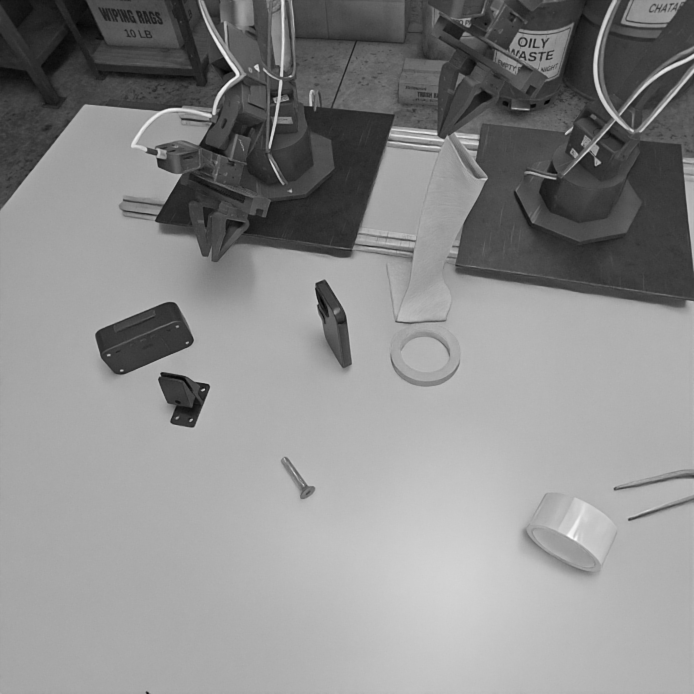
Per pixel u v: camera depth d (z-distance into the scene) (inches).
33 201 43.74
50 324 37.02
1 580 28.35
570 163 34.06
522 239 36.49
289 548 28.31
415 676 24.93
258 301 36.95
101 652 26.26
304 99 100.25
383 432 31.36
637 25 83.03
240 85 28.01
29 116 103.06
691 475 28.56
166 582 27.78
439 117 25.30
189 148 26.82
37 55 99.09
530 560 27.26
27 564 28.67
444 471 29.94
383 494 29.48
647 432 30.37
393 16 103.96
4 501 30.58
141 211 41.03
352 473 30.20
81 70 110.38
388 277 37.19
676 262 34.70
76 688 25.59
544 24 81.61
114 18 102.48
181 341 34.49
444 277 37.03
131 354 33.30
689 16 29.33
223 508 29.63
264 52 35.23
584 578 26.65
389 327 35.17
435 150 43.61
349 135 43.30
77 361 35.28
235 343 35.26
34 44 100.94
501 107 95.27
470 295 36.10
